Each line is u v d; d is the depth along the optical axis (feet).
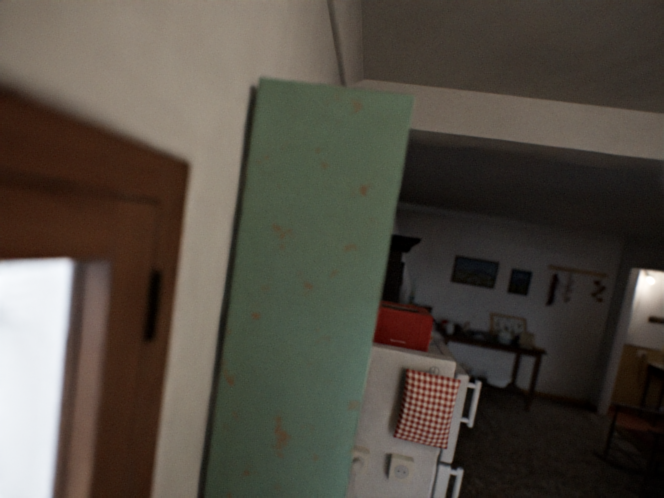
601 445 12.517
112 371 0.850
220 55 1.108
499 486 9.380
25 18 0.523
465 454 10.618
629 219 11.015
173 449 1.243
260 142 1.361
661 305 15.348
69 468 0.840
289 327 1.406
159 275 0.936
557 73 3.363
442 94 4.059
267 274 1.399
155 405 1.074
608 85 3.428
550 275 15.758
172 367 1.144
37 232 0.599
